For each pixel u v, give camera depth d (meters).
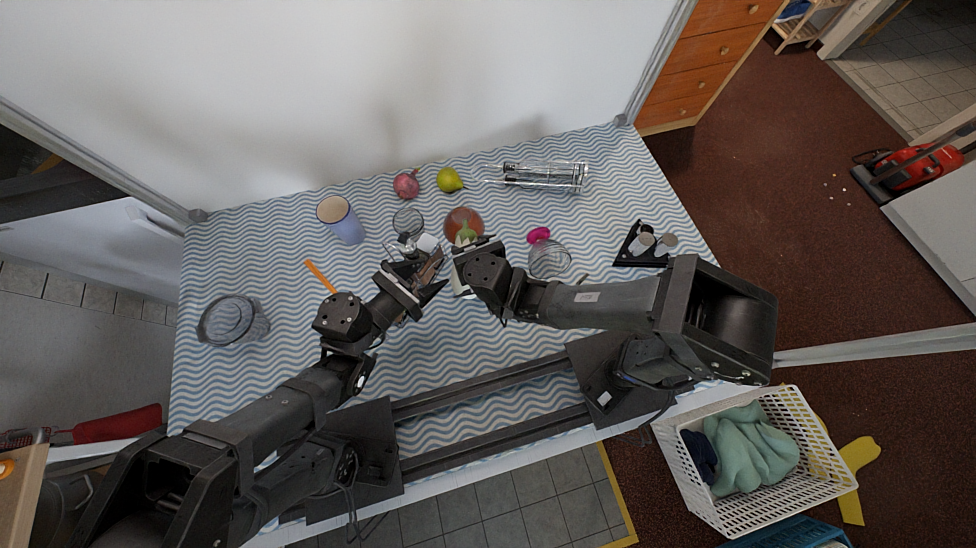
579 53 0.739
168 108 0.603
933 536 1.211
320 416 0.397
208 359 0.718
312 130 0.729
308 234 0.839
